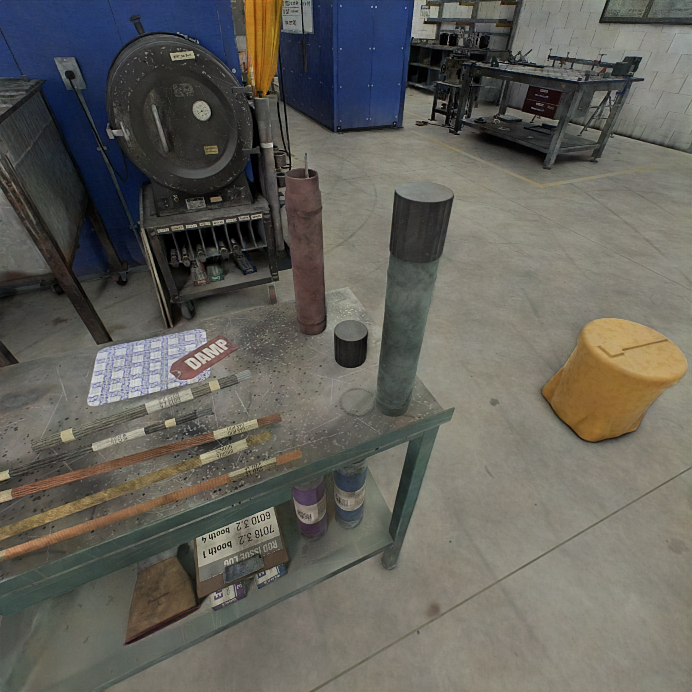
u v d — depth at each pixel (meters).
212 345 0.752
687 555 1.205
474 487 1.369
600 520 1.285
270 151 1.715
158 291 1.863
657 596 1.118
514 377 1.793
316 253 0.658
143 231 1.631
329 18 4.690
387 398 0.597
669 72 4.906
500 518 1.285
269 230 1.889
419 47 8.643
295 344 0.764
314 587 1.121
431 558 1.186
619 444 1.518
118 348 0.744
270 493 0.557
